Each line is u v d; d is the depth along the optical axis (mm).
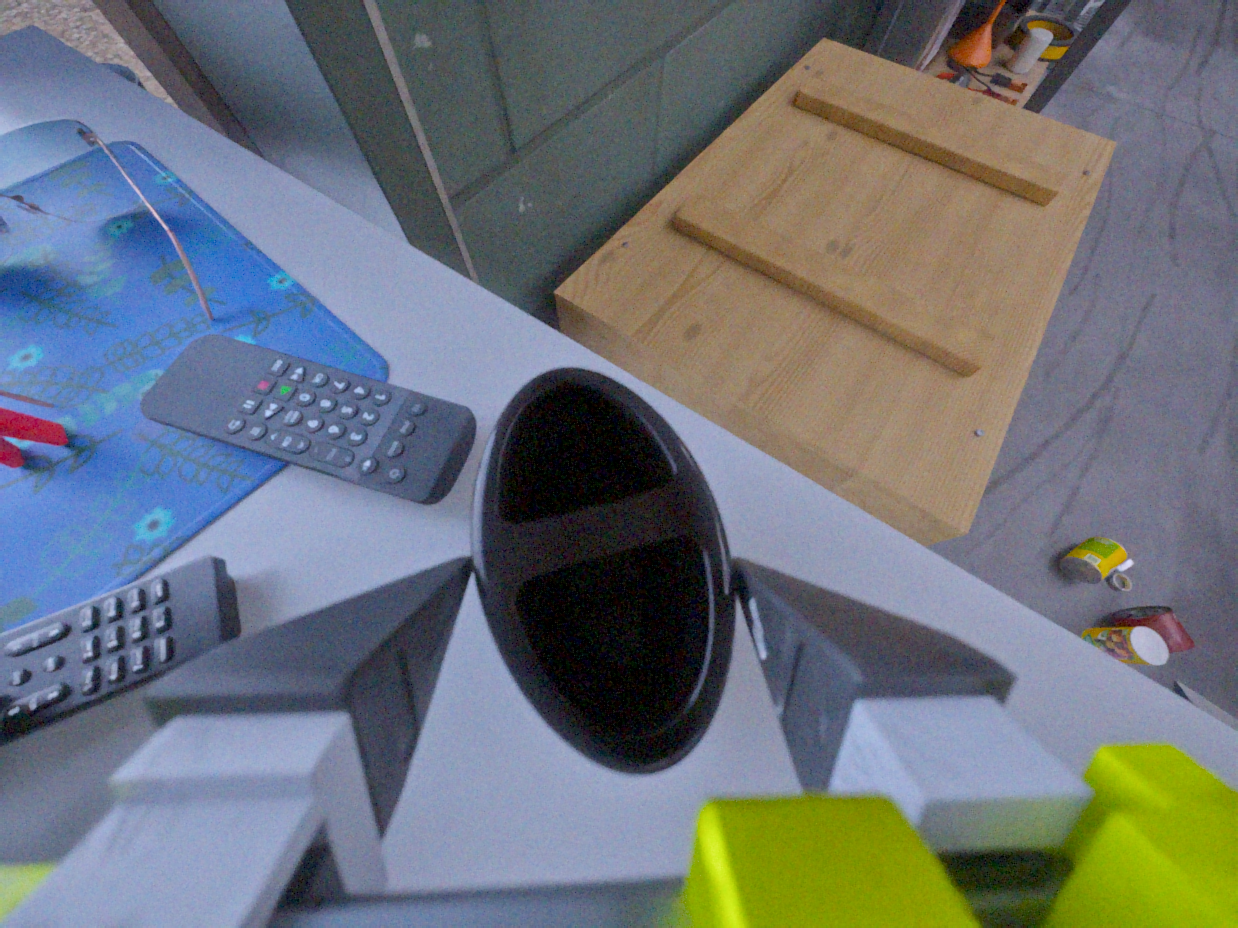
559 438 160
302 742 53
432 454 208
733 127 692
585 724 91
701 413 550
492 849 164
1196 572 1036
